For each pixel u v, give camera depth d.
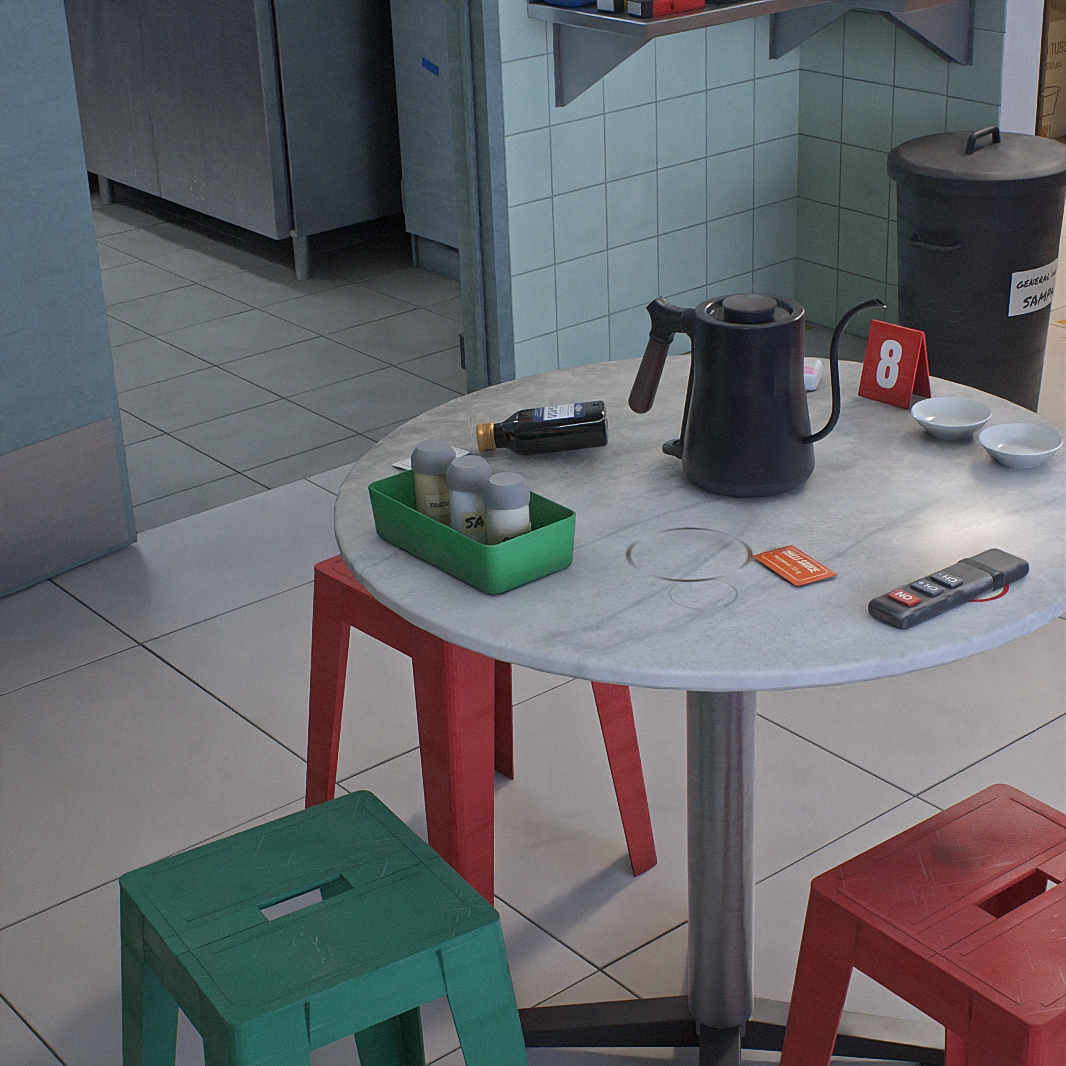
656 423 2.175
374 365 4.568
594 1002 2.341
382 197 5.220
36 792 2.923
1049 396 4.216
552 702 3.106
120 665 3.278
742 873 2.180
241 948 1.794
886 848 1.898
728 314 1.939
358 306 4.973
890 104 4.323
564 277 4.245
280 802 2.871
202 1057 2.360
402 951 1.781
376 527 1.921
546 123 4.082
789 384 1.939
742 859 2.172
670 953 2.507
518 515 1.808
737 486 1.959
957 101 4.175
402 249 5.418
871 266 4.510
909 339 2.169
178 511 3.846
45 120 3.316
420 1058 2.183
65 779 2.953
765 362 1.917
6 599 3.522
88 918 2.628
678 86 4.285
